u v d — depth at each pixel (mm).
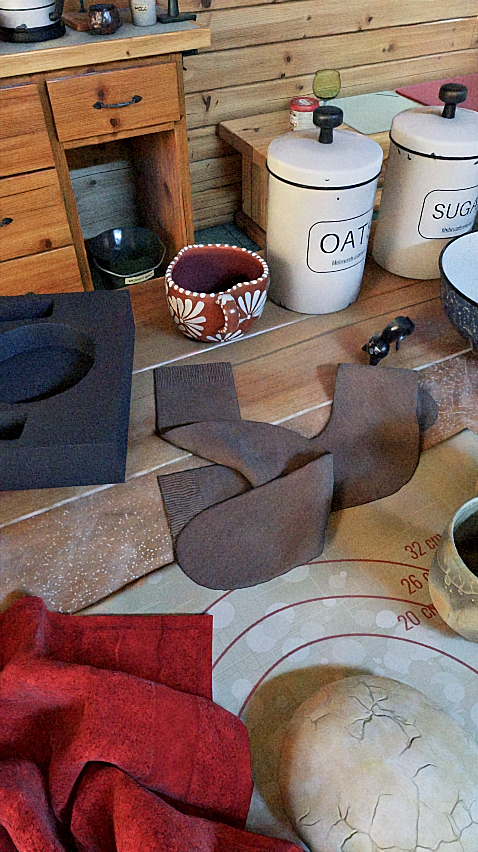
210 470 495
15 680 326
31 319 565
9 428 492
